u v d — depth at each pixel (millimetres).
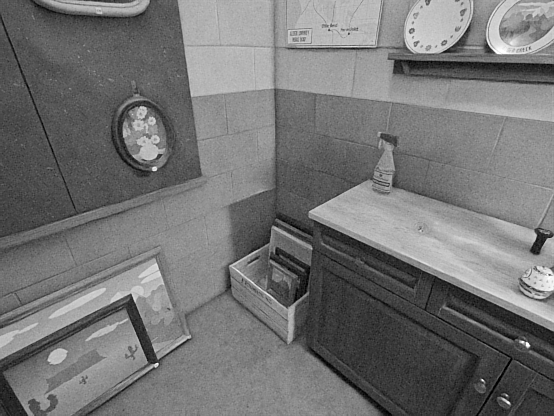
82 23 949
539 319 686
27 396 1123
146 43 1100
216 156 1521
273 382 1398
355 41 1223
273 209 2008
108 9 968
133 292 1383
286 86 1586
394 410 1183
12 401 1087
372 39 1172
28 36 871
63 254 1156
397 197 1235
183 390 1364
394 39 1127
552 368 716
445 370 943
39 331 1150
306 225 1707
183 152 1361
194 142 1384
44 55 910
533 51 833
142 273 1404
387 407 1208
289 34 1443
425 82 1102
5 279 1047
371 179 1410
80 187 1105
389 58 1084
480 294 764
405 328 1000
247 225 1873
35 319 1138
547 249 914
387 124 1262
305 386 1383
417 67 1088
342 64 1313
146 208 1340
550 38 809
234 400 1326
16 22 844
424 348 972
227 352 1536
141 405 1305
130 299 1336
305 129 1595
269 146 1775
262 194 1876
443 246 924
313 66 1423
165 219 1430
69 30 932
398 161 1283
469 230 1009
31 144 960
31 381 1127
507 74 915
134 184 1248
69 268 1190
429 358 972
